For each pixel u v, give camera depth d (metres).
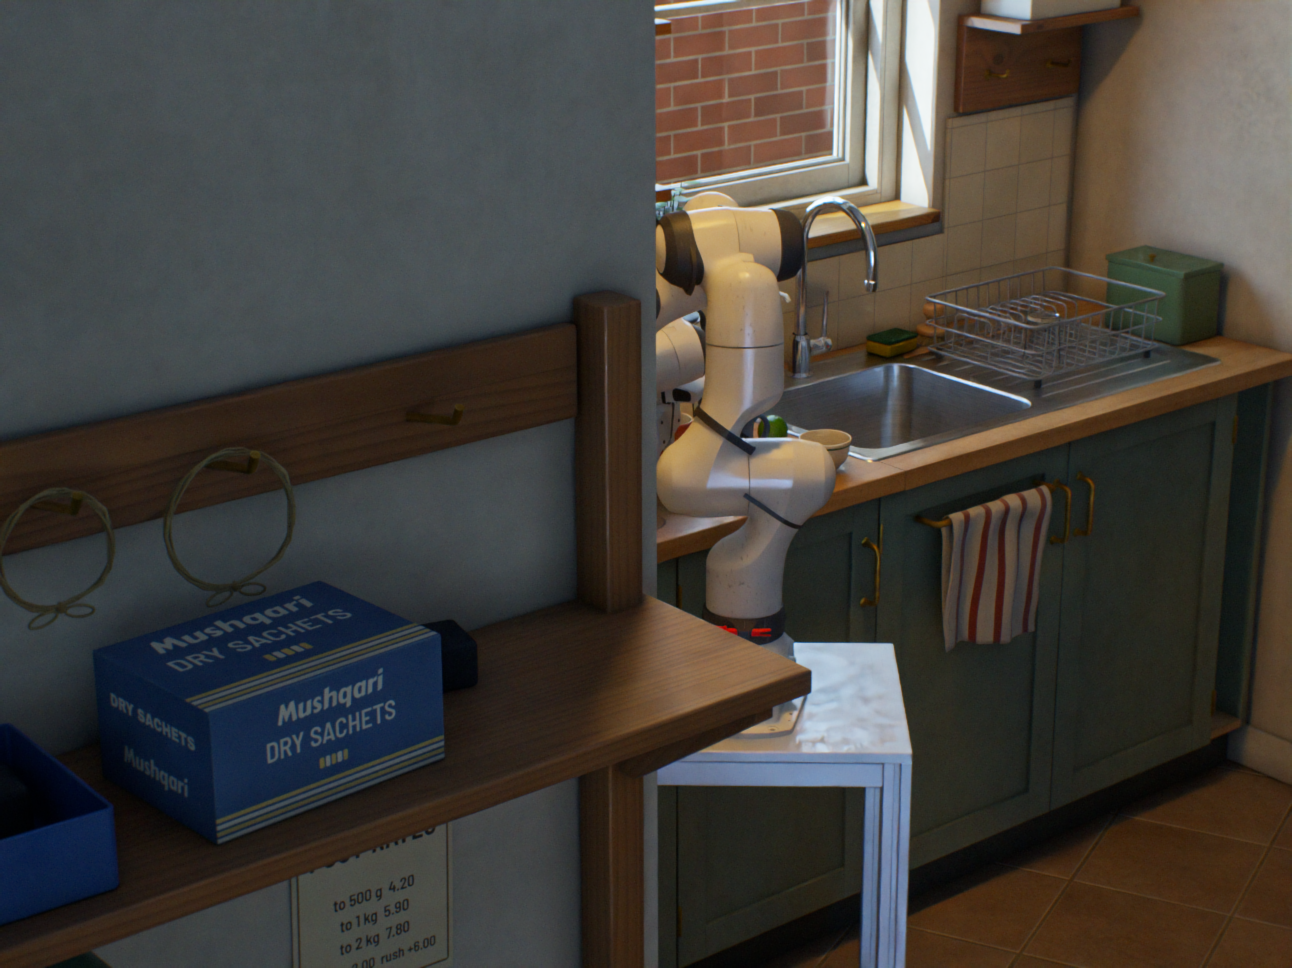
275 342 1.869
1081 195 5.169
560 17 1.962
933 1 4.807
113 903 1.618
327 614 1.824
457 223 1.949
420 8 1.876
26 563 1.783
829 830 4.327
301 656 1.750
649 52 2.029
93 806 1.641
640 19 2.014
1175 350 4.822
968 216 4.989
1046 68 5.002
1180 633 4.846
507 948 2.184
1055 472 4.461
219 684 1.704
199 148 1.786
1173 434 4.668
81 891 1.618
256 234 1.835
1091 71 5.079
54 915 1.604
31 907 1.599
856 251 4.817
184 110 1.771
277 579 1.925
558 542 2.101
